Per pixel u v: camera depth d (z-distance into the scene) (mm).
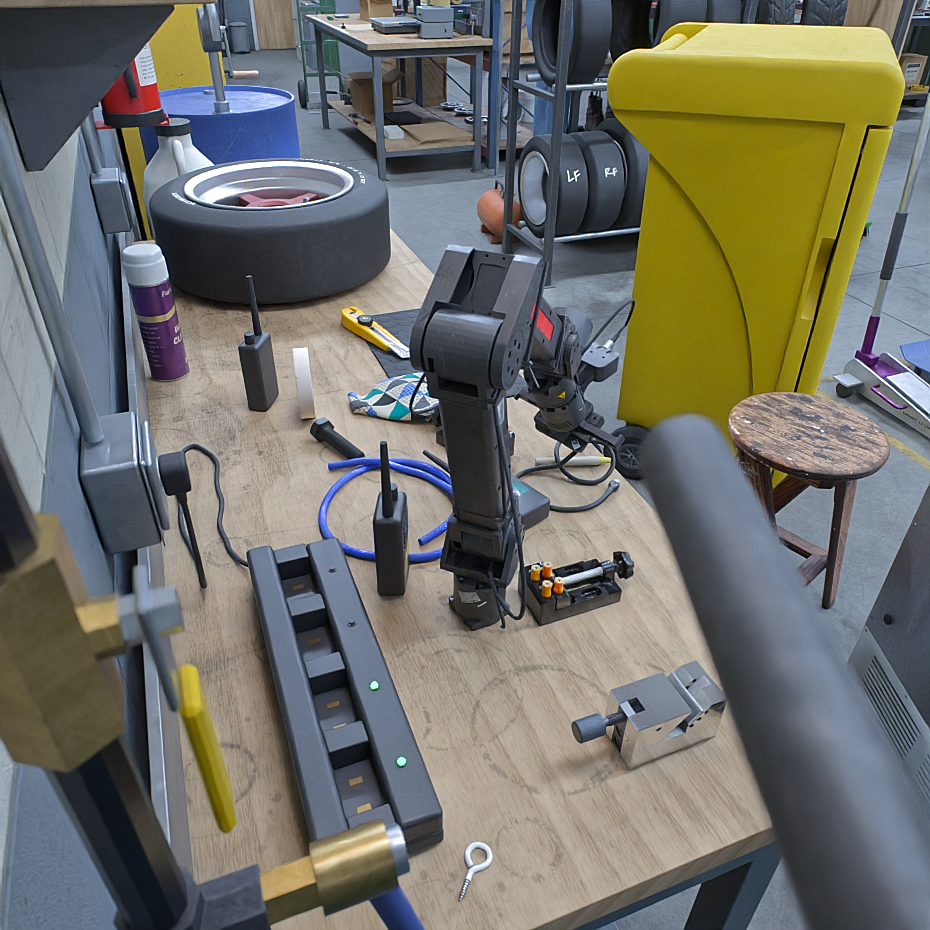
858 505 2511
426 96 7427
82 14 712
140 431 756
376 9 6067
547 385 922
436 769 725
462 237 4614
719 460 125
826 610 2124
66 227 984
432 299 648
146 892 248
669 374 2383
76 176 1242
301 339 1467
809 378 2186
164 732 652
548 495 1074
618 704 718
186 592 912
